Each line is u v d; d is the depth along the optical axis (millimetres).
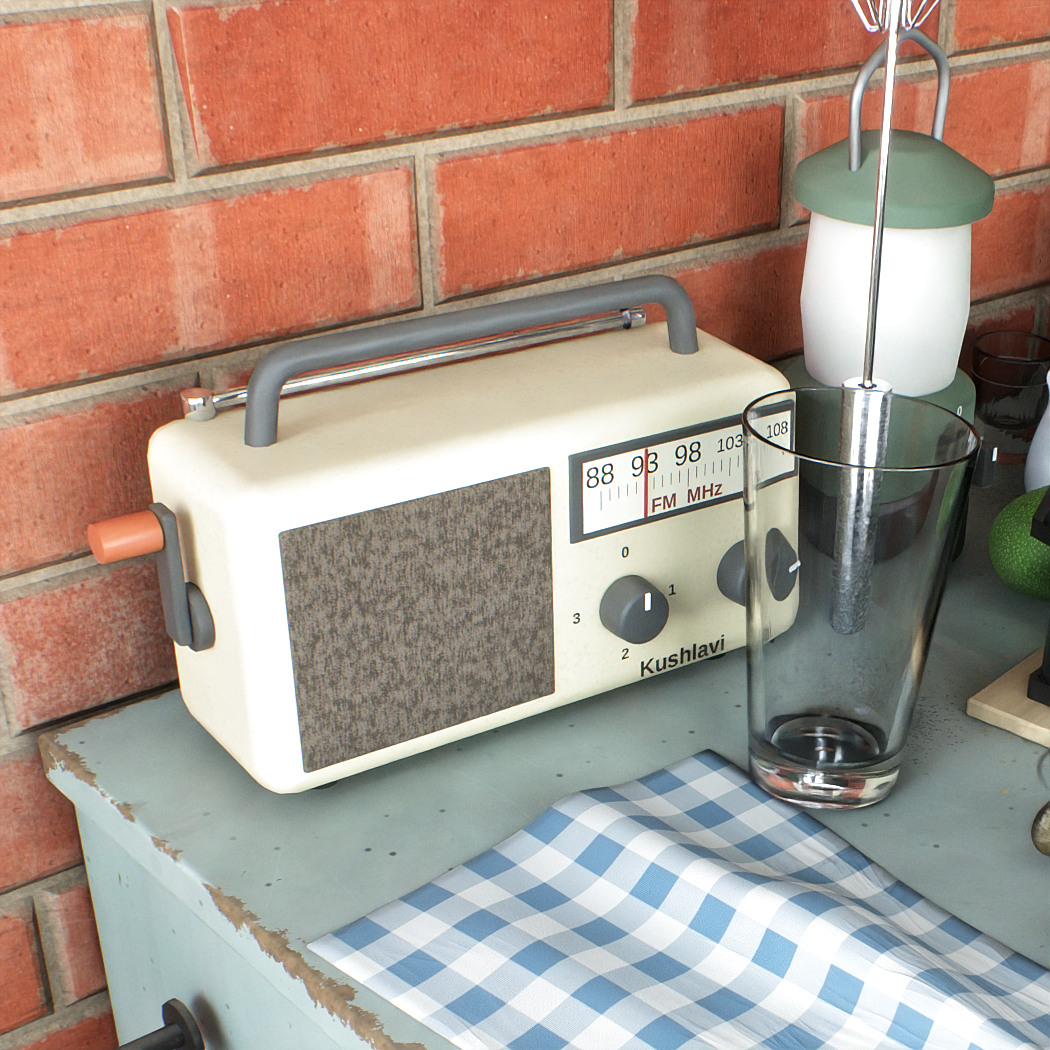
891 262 855
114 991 849
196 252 739
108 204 710
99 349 728
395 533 701
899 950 652
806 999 658
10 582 747
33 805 793
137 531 680
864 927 662
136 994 828
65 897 823
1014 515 903
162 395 755
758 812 758
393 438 711
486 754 783
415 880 708
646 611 779
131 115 699
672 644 819
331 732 723
